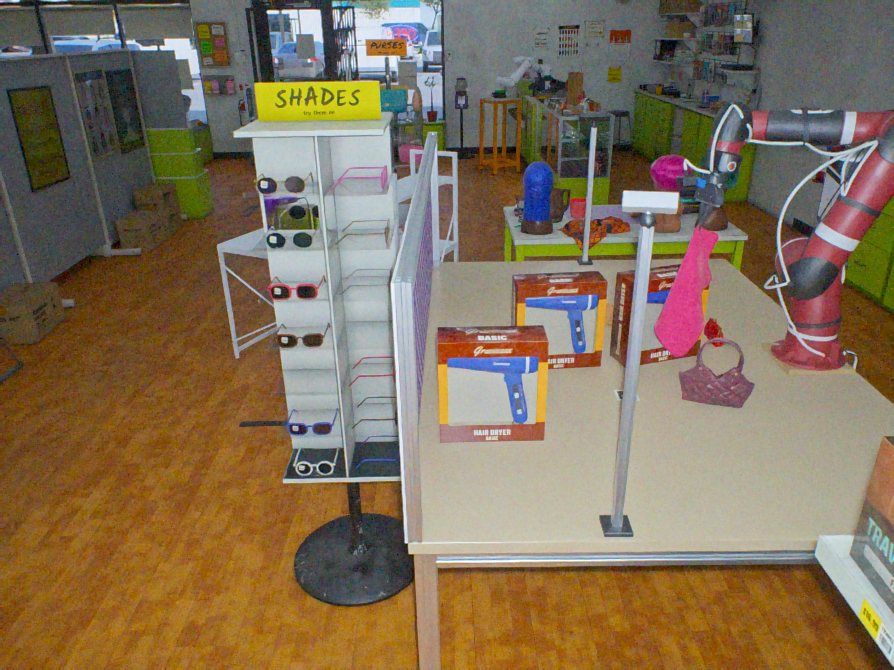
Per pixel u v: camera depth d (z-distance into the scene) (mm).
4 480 3041
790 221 6576
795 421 1815
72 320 4712
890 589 780
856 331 4353
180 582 2464
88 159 5680
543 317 2142
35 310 4379
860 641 2187
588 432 1782
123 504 2875
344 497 2895
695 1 8602
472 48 9928
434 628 1522
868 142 1748
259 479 3020
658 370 2093
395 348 1229
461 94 9885
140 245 6157
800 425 1797
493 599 2369
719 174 1847
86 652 2193
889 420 1813
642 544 1411
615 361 2153
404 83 10205
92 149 5766
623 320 2082
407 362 1248
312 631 2256
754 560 1440
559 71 10076
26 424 3472
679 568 2490
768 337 2298
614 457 1678
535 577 2461
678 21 8953
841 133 1824
